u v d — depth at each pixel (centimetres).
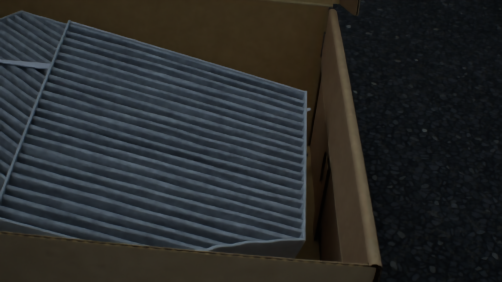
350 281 41.5
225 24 69.7
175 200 49.0
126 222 46.7
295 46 70.8
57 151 49.1
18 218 44.4
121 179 49.3
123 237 46.3
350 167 49.8
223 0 68.4
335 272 41.1
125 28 70.2
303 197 52.7
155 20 69.7
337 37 63.8
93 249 40.8
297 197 53.2
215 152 53.2
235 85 59.1
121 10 69.2
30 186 46.5
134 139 51.5
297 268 41.0
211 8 68.9
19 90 57.6
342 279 41.4
